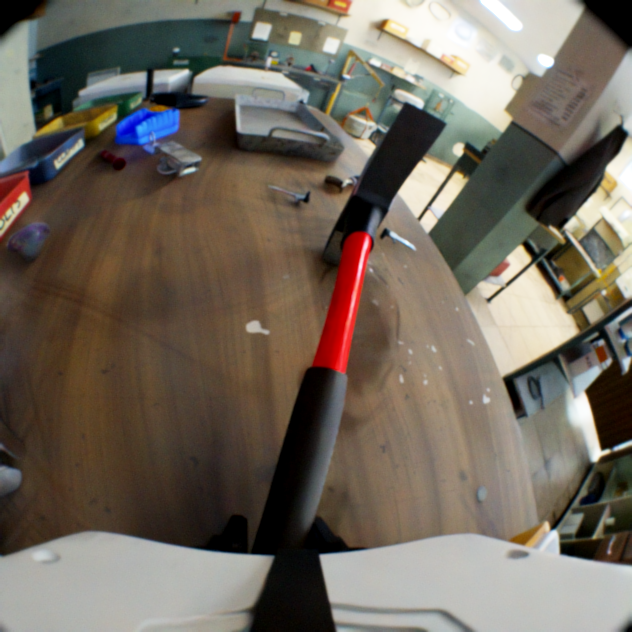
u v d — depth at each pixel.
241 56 2.146
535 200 0.885
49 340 0.118
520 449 0.187
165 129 0.282
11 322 0.108
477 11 1.052
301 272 0.209
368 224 0.149
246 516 0.113
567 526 0.876
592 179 0.551
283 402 0.152
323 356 0.116
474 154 1.373
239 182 0.256
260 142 0.294
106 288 0.150
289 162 0.316
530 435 1.339
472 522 0.140
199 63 1.814
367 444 0.153
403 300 0.230
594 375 1.150
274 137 0.290
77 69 1.251
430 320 0.229
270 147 0.307
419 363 0.199
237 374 0.152
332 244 0.200
